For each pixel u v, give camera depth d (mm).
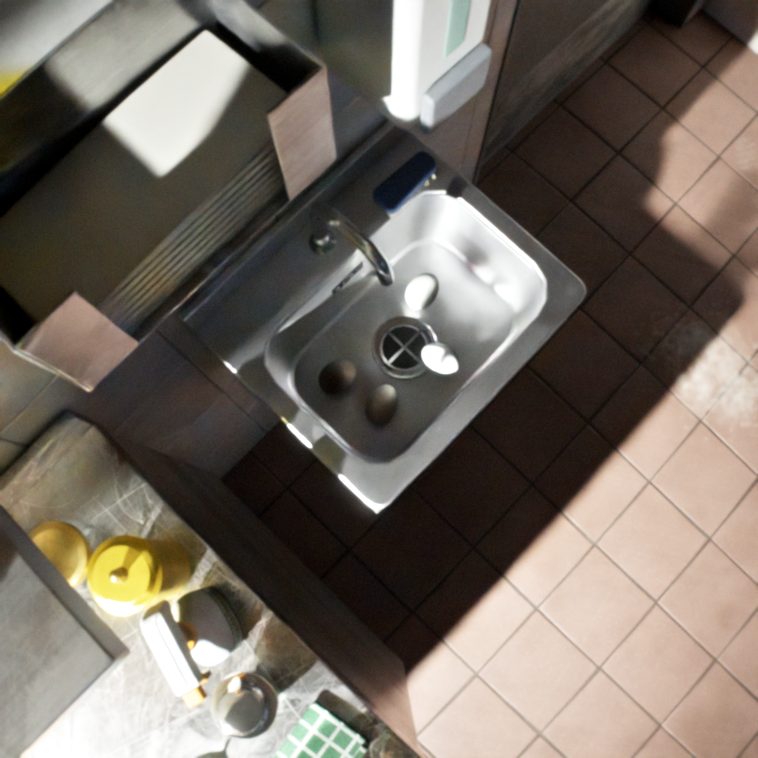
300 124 511
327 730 816
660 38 2016
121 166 515
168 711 835
